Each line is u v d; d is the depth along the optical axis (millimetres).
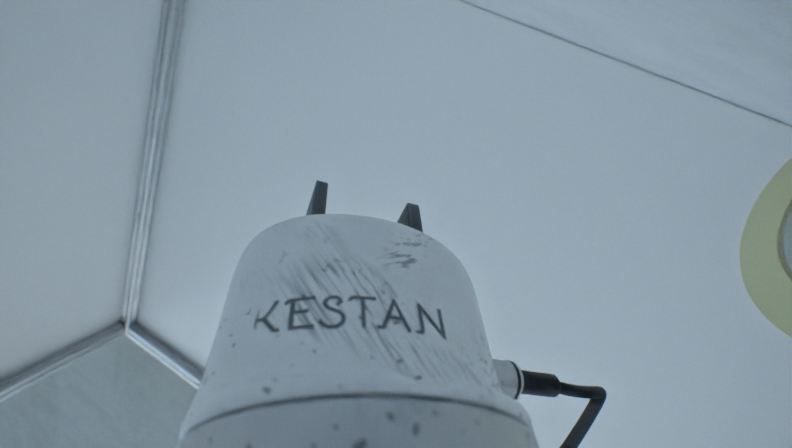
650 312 428
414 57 452
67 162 531
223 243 642
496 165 449
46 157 504
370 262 93
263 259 96
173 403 986
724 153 368
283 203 575
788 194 182
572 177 422
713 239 389
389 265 94
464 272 114
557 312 466
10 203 492
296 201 566
